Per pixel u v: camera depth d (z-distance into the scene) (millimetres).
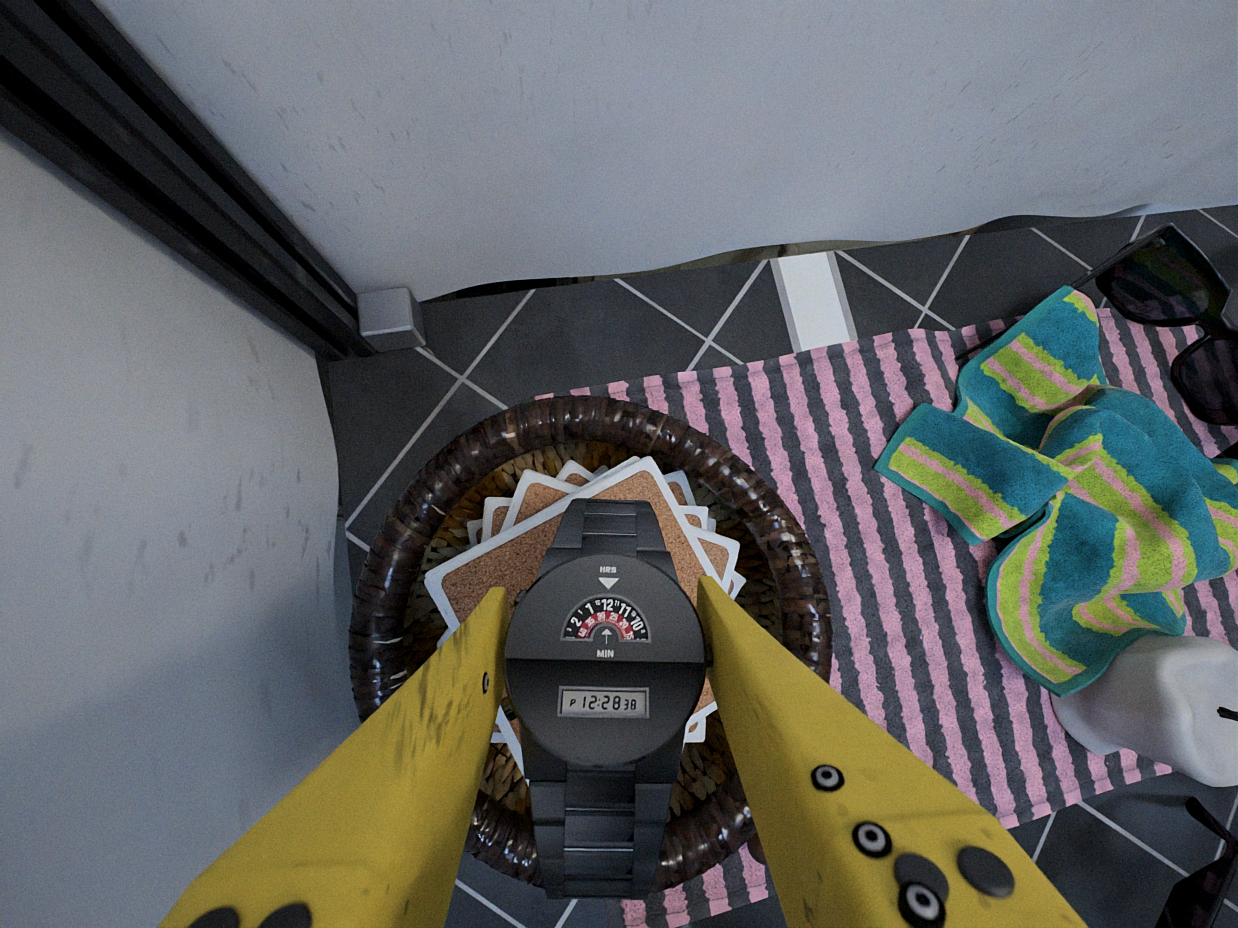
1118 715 258
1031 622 292
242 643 199
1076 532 278
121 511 150
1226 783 234
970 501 291
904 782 54
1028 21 197
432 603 250
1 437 118
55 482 130
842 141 251
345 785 56
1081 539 276
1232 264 378
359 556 283
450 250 275
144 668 153
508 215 256
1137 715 248
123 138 135
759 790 70
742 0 164
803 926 55
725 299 331
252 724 194
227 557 196
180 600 171
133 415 155
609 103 196
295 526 244
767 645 83
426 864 57
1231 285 374
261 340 242
